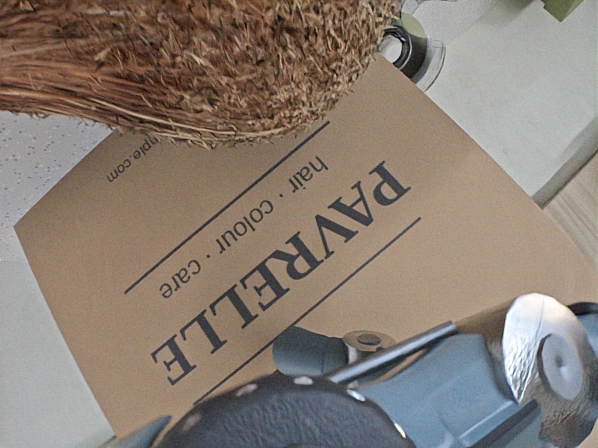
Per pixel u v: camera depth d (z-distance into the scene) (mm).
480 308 134
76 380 449
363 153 155
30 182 168
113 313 160
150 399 148
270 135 88
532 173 363
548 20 384
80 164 181
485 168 145
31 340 478
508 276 135
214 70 57
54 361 462
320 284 146
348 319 142
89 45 53
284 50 57
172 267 159
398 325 138
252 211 158
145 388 150
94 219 172
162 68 55
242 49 55
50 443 444
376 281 143
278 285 149
